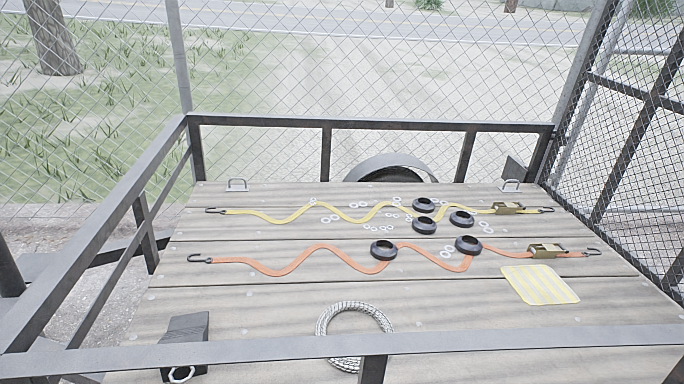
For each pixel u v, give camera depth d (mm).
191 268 1135
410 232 1370
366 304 1036
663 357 979
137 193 1010
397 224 1409
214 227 1318
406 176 1767
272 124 1513
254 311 1009
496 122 1628
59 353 563
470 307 1074
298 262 1184
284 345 595
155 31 6963
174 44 1526
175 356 568
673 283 1161
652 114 1248
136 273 1666
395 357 917
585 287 1182
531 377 898
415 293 1106
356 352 593
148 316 975
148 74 4311
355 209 1479
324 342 605
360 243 1294
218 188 1549
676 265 1155
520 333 649
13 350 579
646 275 1249
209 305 1018
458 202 1580
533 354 954
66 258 735
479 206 1567
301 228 1346
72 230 1895
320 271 1160
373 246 1240
